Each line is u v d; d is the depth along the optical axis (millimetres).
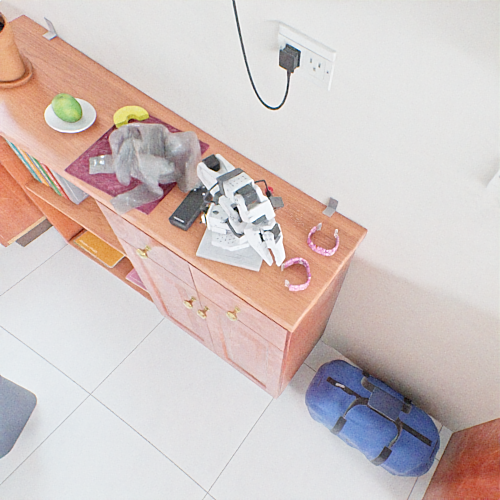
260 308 938
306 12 739
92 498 1510
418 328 1251
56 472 1543
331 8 709
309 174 1029
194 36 941
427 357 1349
